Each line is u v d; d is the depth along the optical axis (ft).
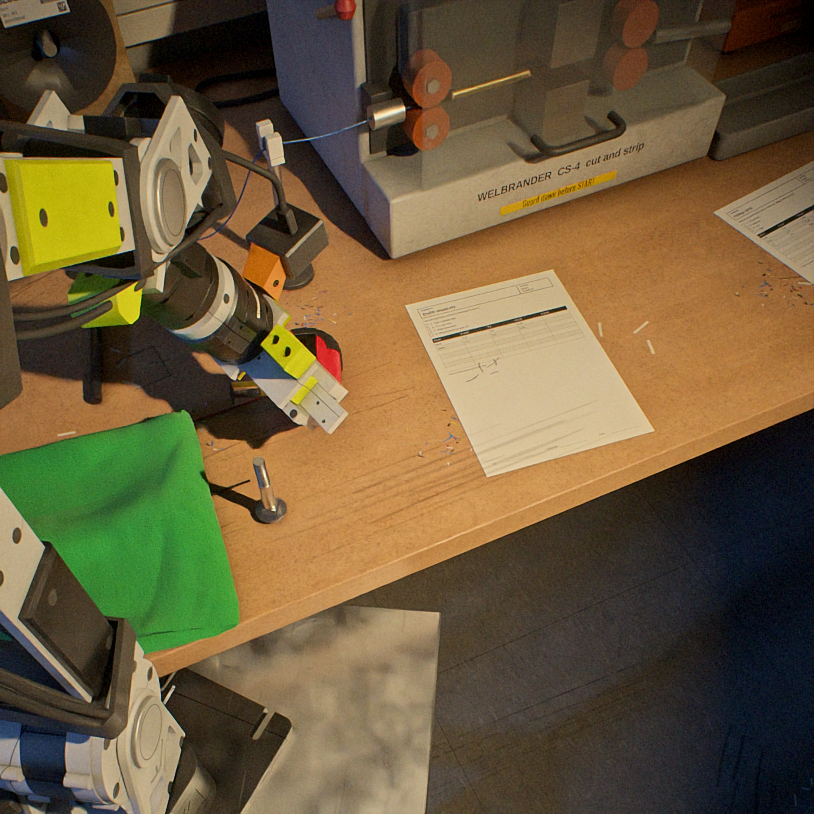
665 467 2.207
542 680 4.818
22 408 2.266
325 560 1.992
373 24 2.091
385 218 2.394
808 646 4.880
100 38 2.492
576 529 5.338
